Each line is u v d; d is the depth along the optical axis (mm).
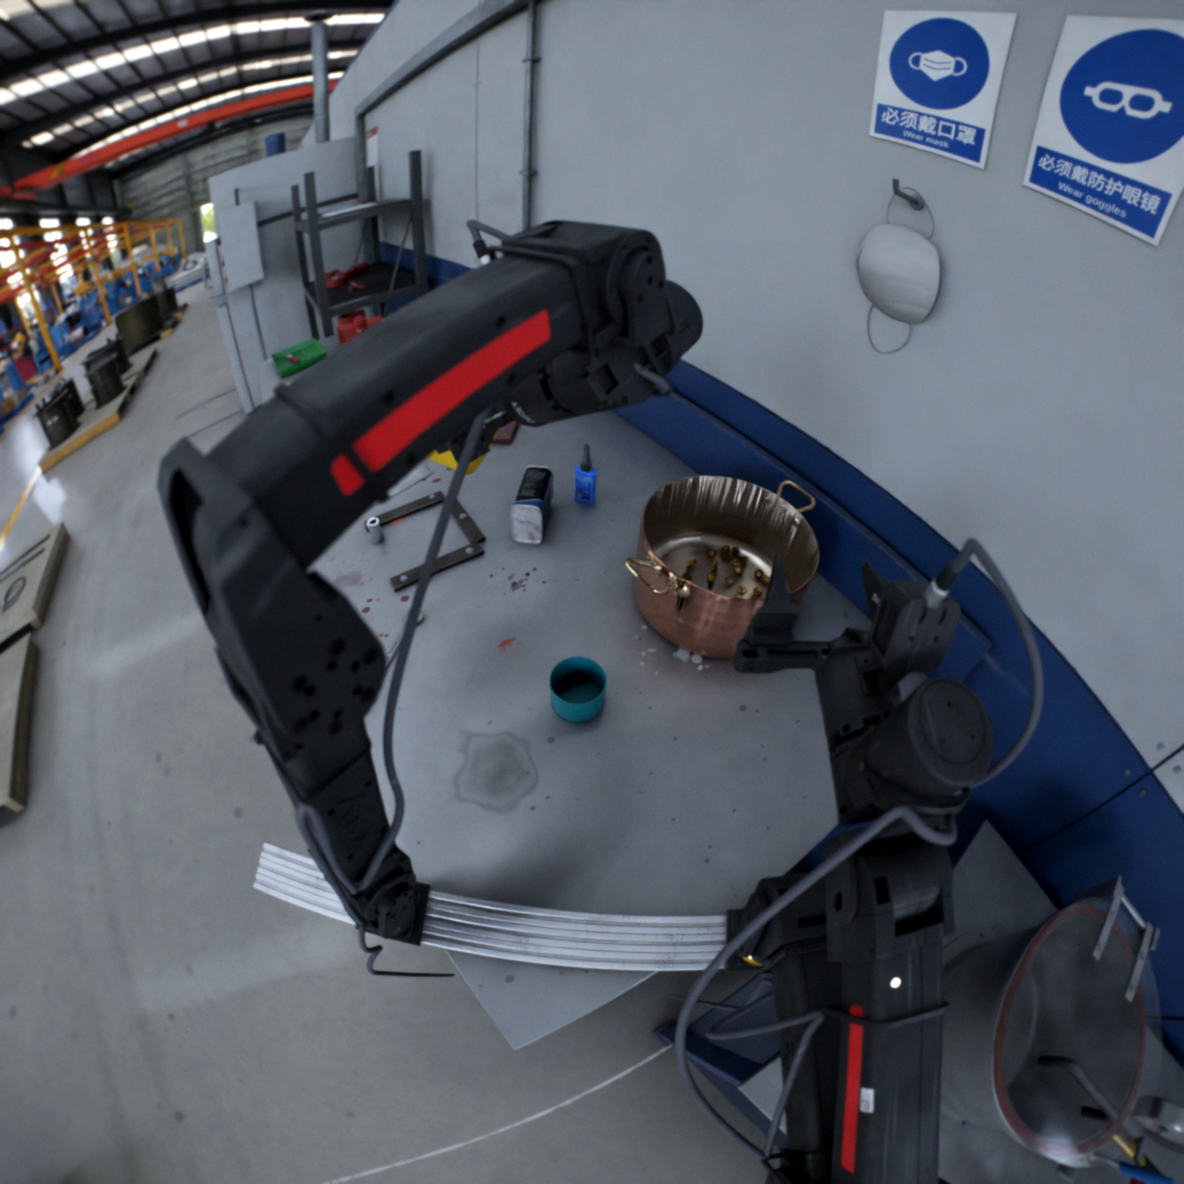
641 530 648
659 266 240
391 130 1473
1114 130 130
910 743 204
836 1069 200
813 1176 128
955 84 222
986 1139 222
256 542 127
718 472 900
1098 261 224
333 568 757
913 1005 163
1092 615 396
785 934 300
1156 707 313
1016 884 496
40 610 1538
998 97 198
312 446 147
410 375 167
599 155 751
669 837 513
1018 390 398
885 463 626
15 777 936
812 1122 168
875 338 545
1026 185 242
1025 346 362
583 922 433
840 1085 161
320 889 423
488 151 1027
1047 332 327
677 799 543
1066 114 155
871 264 449
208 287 2047
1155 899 290
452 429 200
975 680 603
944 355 468
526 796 540
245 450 143
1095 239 213
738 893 468
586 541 813
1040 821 516
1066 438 364
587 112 694
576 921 434
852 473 685
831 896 239
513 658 663
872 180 404
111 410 3036
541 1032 361
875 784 233
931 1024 152
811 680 652
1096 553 372
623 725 605
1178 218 129
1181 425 216
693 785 555
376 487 178
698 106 518
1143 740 334
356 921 341
